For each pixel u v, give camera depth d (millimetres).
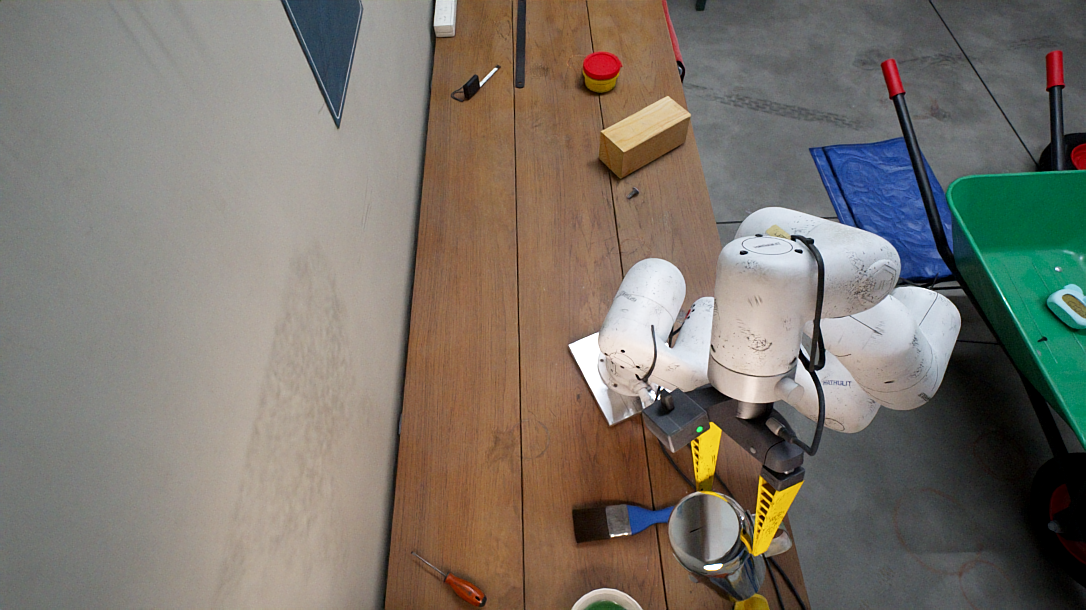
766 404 504
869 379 600
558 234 1265
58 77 344
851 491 1724
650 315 784
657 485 983
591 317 1155
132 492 389
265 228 596
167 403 429
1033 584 1583
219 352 501
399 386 1118
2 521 296
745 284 443
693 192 1313
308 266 703
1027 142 2420
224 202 520
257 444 560
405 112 1277
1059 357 1548
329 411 750
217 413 494
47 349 328
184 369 452
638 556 927
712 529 576
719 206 2299
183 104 465
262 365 577
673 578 909
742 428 512
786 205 2291
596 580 911
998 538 1645
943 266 2096
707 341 779
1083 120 2475
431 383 1093
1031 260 1708
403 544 948
